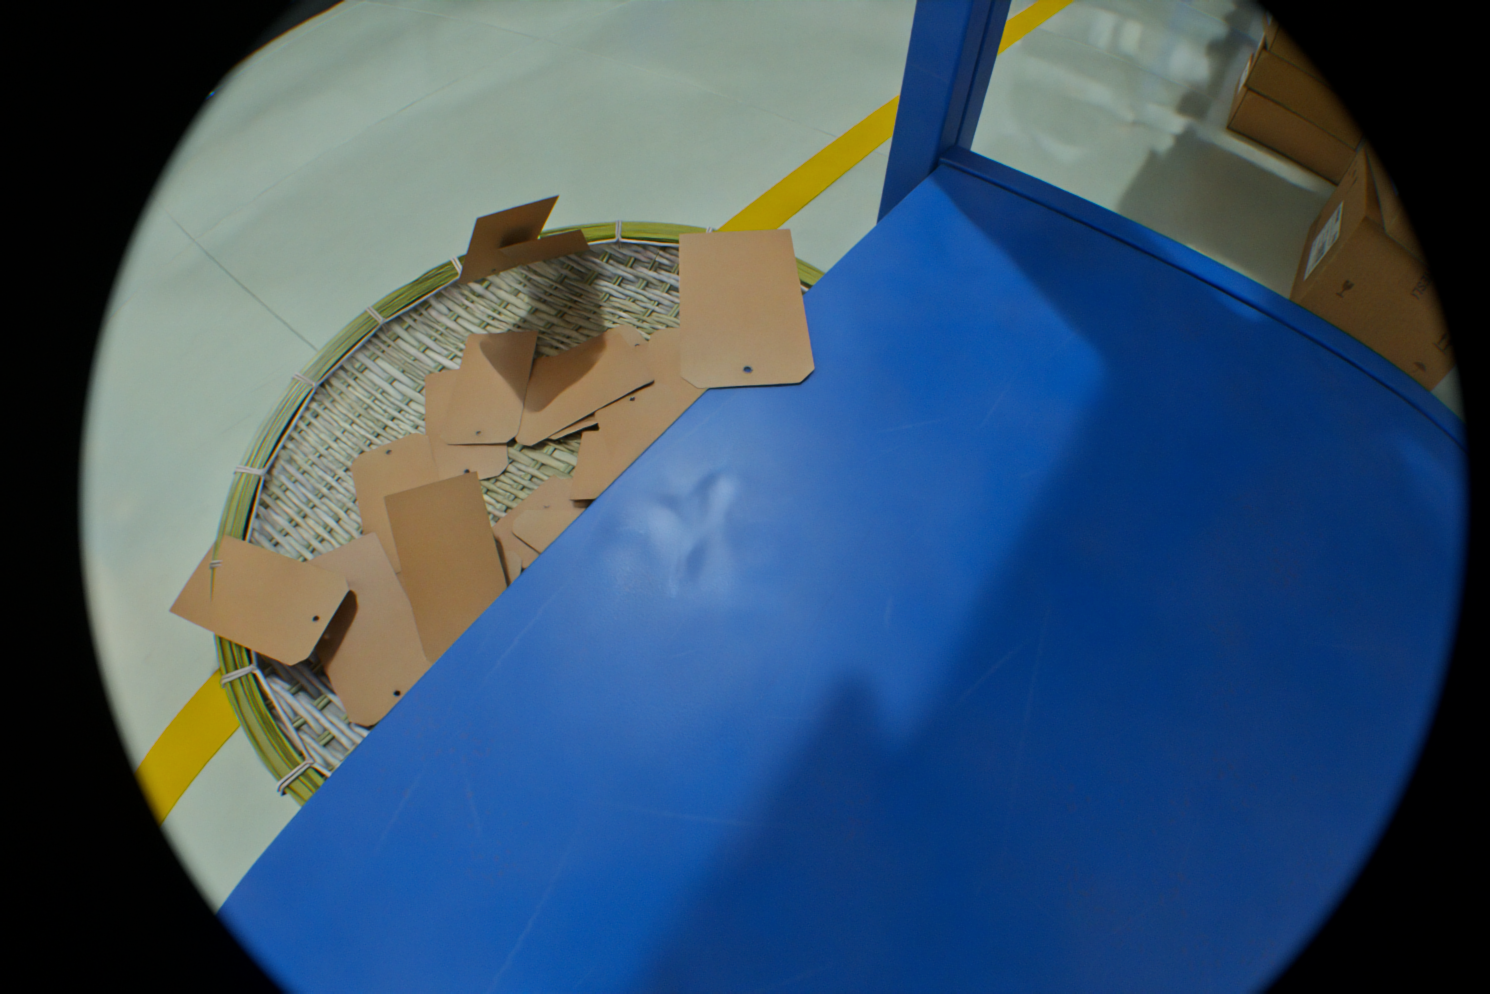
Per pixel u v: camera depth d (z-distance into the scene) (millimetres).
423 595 383
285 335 539
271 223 633
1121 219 365
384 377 493
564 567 234
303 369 451
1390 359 531
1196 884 181
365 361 484
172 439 475
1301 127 747
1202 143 785
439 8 975
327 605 360
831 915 178
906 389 285
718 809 193
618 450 460
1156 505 257
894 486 257
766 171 683
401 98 782
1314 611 232
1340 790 194
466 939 169
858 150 712
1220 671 219
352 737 346
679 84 793
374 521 430
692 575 234
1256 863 183
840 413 277
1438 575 241
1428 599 235
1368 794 192
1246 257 647
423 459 460
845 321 307
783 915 177
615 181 667
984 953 172
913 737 206
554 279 550
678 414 478
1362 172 525
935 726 208
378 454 460
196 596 350
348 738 345
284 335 539
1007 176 383
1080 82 856
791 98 778
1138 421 280
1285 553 246
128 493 445
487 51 858
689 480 256
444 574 386
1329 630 228
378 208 642
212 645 385
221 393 502
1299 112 732
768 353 293
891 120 755
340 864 177
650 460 261
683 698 211
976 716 210
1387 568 243
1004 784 198
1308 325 325
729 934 174
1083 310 318
